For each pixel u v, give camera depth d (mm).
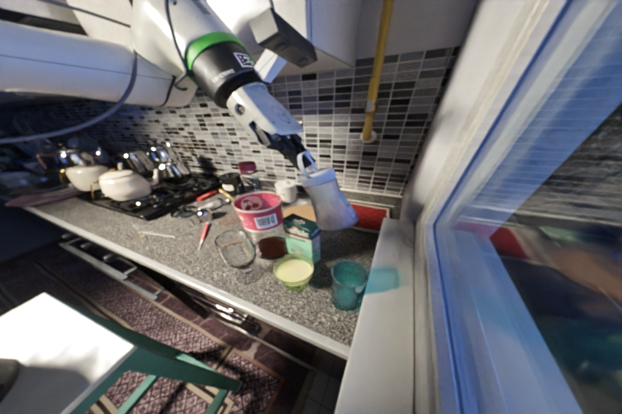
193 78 283
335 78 578
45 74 235
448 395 187
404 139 614
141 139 1207
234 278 486
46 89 251
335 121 662
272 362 933
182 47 250
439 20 427
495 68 272
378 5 448
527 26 224
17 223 2283
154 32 255
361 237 609
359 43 505
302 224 434
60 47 235
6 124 2026
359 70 542
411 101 542
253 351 979
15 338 367
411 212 516
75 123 1411
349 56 481
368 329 288
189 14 237
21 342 360
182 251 588
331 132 693
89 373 312
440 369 205
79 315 403
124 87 293
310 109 668
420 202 486
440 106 463
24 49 216
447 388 192
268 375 889
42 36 227
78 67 250
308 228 420
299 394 826
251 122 285
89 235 687
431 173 429
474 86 312
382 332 284
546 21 211
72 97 1038
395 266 394
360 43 504
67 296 1326
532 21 220
